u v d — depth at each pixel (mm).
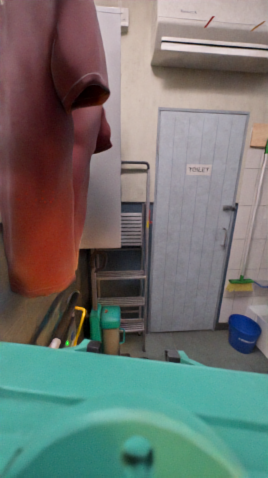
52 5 221
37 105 259
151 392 60
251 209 1369
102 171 687
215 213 1355
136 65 1072
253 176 1303
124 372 71
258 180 1313
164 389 62
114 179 698
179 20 870
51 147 285
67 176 344
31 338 492
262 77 1140
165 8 853
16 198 301
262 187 1329
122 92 1103
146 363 81
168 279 1474
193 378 72
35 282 359
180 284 1495
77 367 71
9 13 254
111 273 1309
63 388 58
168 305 1541
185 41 928
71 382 61
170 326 1602
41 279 363
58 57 236
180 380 69
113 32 578
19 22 249
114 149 670
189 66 1081
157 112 1147
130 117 1143
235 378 75
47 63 243
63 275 400
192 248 1417
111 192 710
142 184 1258
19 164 289
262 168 1241
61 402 54
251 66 1074
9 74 266
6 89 270
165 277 1467
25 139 271
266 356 1391
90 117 472
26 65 250
